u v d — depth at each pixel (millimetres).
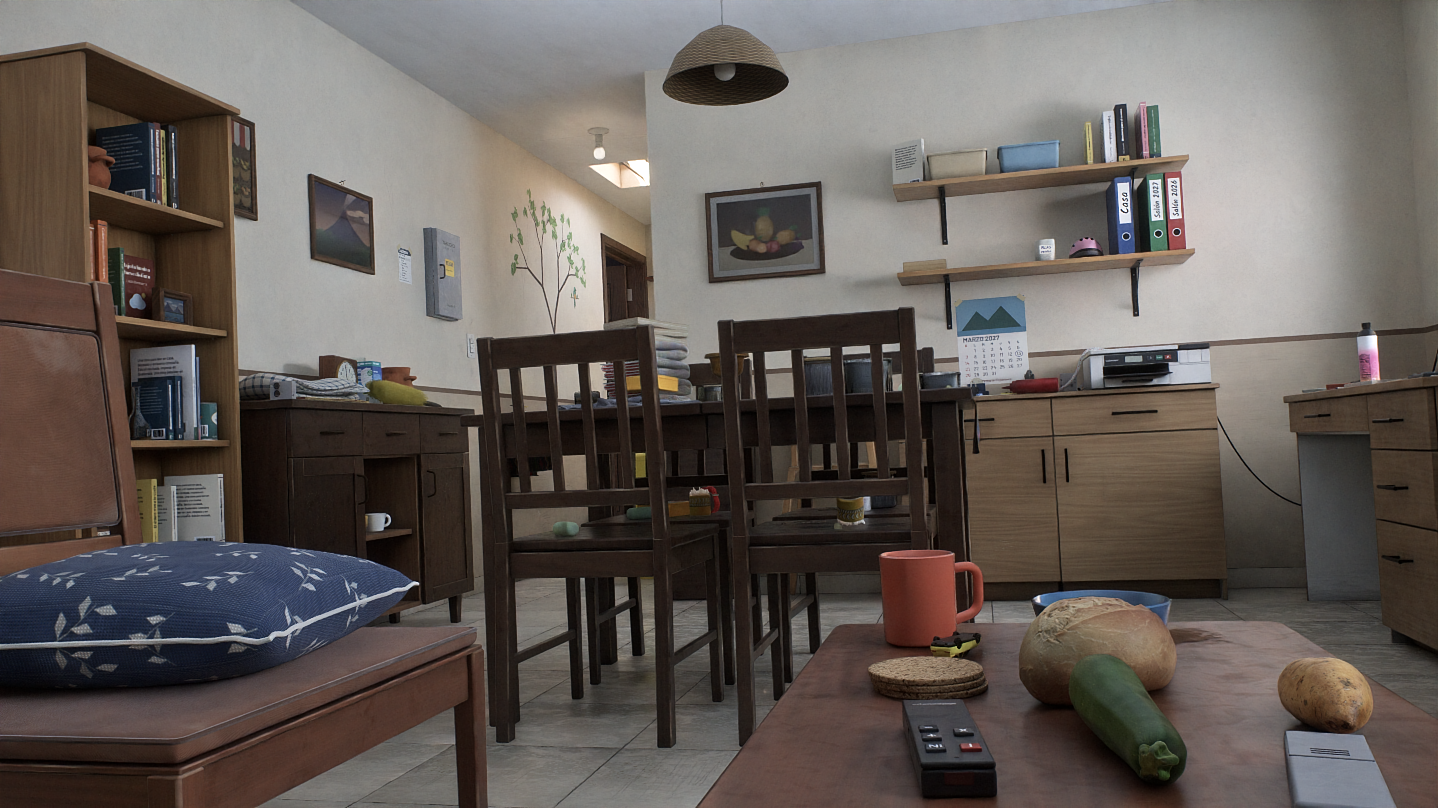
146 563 1111
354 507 3571
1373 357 3453
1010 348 4510
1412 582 2871
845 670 1053
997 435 4190
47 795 919
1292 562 4236
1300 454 3907
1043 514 4142
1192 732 783
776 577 2743
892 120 4653
